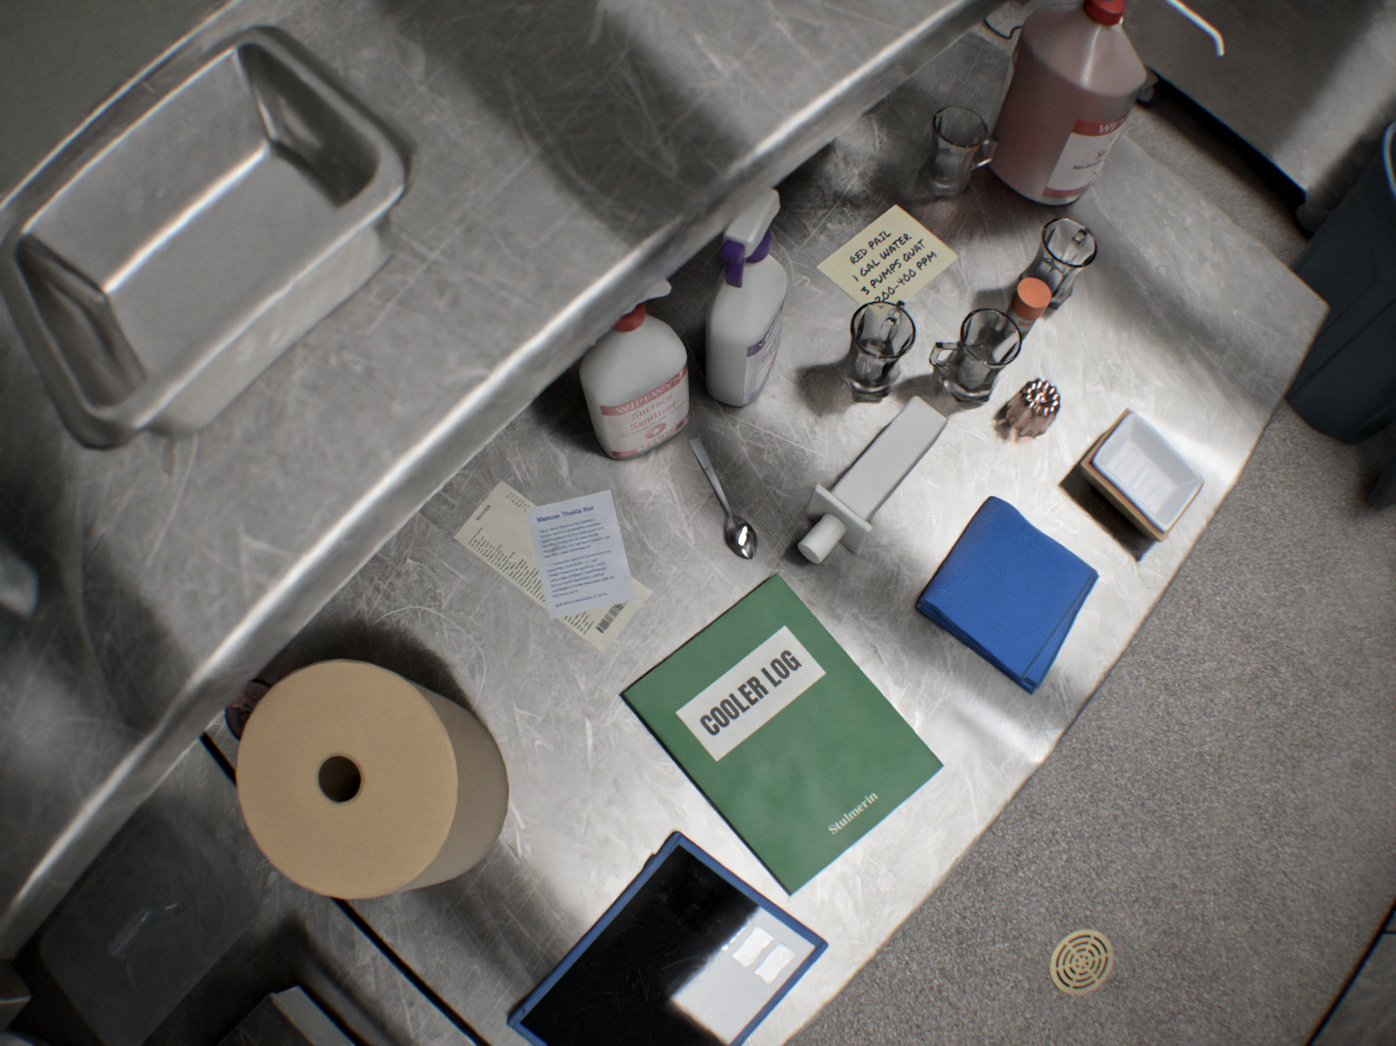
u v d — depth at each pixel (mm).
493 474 974
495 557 944
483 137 409
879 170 1101
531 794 869
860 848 852
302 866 656
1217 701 1758
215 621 335
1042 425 963
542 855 850
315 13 446
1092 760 1727
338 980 802
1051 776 1719
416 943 818
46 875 302
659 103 414
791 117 411
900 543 949
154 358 373
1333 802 1672
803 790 853
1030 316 960
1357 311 1601
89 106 388
